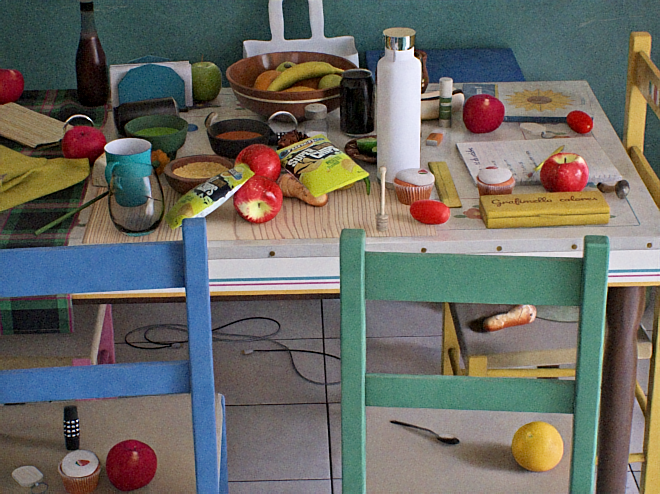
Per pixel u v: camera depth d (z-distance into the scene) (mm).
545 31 3900
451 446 2552
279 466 3339
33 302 2552
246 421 3510
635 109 3026
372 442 2566
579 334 2167
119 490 2446
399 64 2640
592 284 2130
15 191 2739
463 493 2427
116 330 3918
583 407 2209
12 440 2585
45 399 2278
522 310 2917
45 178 2790
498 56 3816
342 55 3791
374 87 2952
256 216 2584
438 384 2229
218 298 2621
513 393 2224
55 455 2541
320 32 3774
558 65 3937
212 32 3877
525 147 2889
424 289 2170
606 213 2601
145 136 2812
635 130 3043
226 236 2559
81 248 2187
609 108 3988
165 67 3071
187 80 3099
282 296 2623
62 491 2445
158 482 2465
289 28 3878
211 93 3155
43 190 2740
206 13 3857
